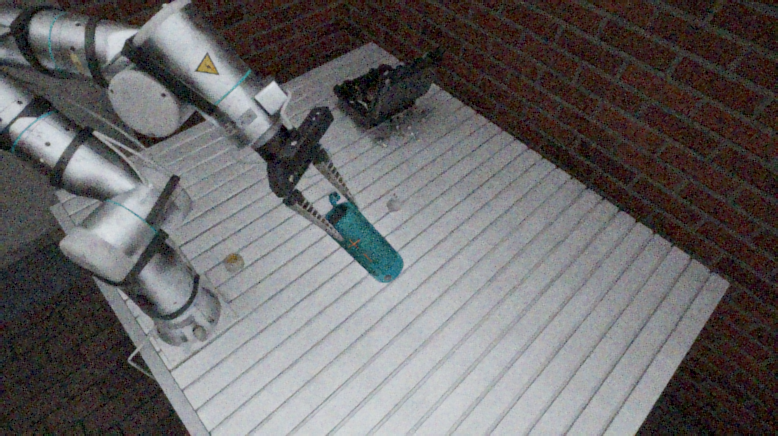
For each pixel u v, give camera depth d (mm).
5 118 651
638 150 1306
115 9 1373
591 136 1400
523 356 1044
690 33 1044
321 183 1325
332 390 972
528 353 1049
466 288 1142
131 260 703
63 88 1730
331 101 1552
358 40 2062
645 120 1240
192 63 534
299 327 1054
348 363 1009
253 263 1160
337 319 1071
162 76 544
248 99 576
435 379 1000
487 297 1131
